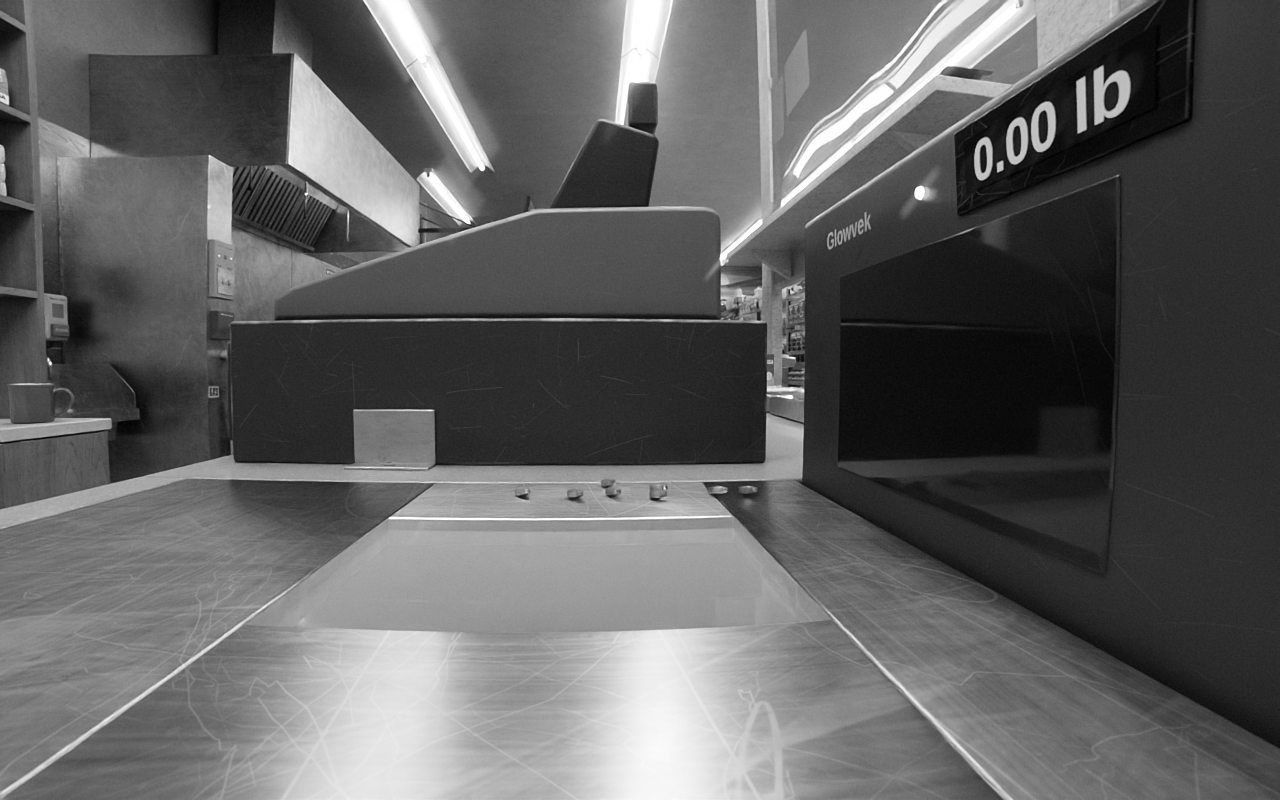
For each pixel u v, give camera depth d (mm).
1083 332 136
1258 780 82
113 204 2283
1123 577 123
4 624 132
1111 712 100
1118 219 124
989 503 174
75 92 2322
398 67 4213
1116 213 125
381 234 4529
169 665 116
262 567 181
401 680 117
